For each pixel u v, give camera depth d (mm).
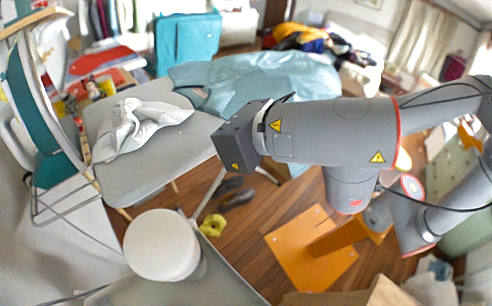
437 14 1471
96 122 360
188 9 2964
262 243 980
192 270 146
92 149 300
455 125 1432
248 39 3956
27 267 122
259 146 216
